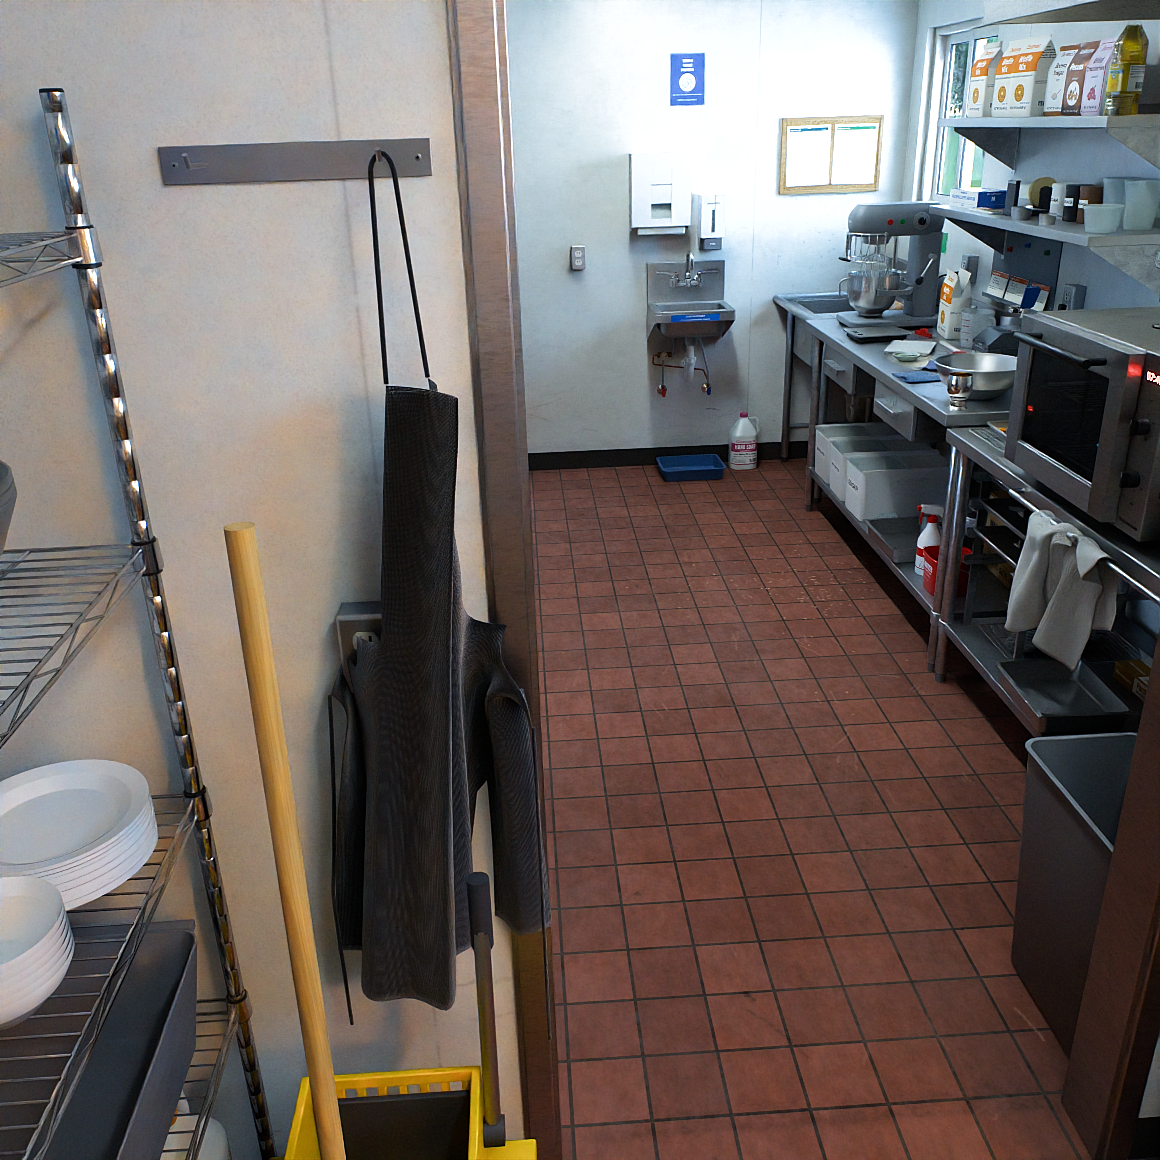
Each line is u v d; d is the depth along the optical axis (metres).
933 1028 2.205
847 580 4.330
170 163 1.181
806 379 5.713
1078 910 2.019
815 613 4.053
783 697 3.476
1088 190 3.362
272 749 0.880
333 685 1.455
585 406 5.704
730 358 5.645
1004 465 2.880
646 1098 2.069
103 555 1.363
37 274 1.057
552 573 4.490
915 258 4.471
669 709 3.428
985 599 3.605
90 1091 1.451
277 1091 1.744
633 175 5.145
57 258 1.179
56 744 1.467
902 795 2.959
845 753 3.161
